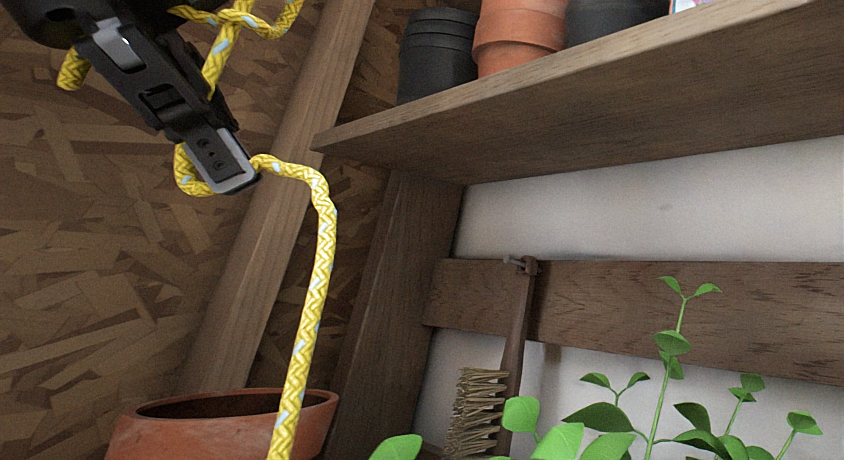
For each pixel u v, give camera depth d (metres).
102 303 0.585
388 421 0.619
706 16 0.288
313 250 0.739
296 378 0.288
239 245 0.656
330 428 0.580
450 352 0.655
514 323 0.522
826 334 0.366
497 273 0.607
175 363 0.619
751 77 0.335
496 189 0.713
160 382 0.608
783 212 0.448
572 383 0.522
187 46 0.343
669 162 0.543
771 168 0.469
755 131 0.435
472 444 0.466
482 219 0.709
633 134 0.464
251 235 0.643
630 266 0.492
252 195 0.695
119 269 0.598
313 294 0.310
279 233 0.640
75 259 0.576
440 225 0.709
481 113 0.437
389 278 0.647
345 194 0.783
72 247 0.576
